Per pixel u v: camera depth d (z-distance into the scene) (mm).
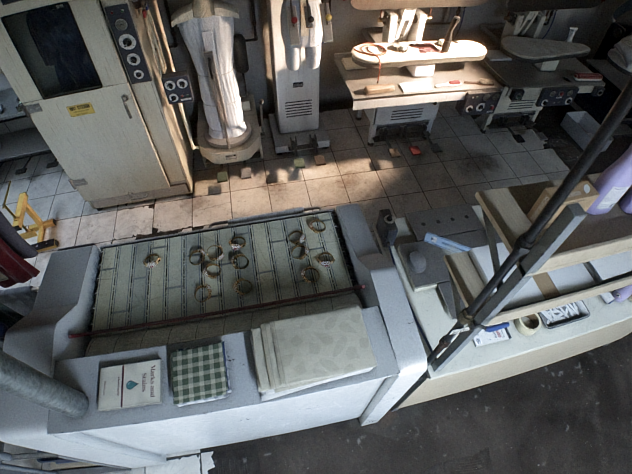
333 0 3066
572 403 2090
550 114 3964
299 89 3117
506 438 1987
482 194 909
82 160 2529
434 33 3497
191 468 1895
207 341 1176
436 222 1757
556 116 3939
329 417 1767
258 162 3381
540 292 1039
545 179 3297
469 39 3615
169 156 2740
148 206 3057
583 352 2290
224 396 1060
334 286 1496
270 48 3010
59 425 993
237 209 3036
